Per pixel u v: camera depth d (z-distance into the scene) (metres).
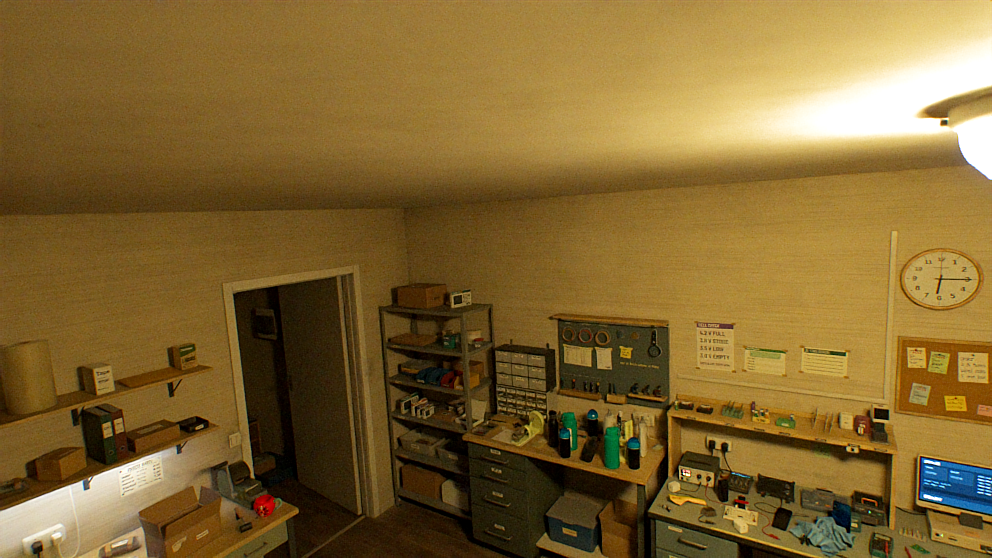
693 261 3.136
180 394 2.923
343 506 4.378
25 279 2.349
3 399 2.298
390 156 0.953
